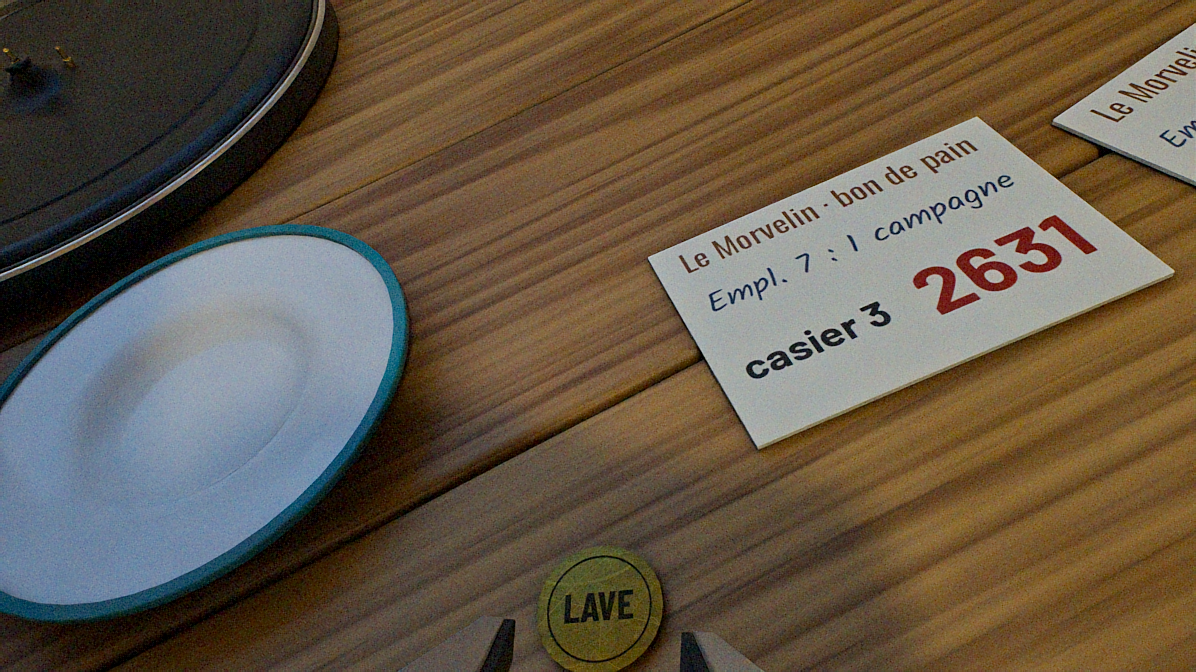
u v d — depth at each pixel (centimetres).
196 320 25.6
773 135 26.1
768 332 21.0
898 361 19.5
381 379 21.5
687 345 21.7
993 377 19.0
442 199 28.3
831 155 24.9
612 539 18.7
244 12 36.7
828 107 26.3
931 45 27.0
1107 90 23.4
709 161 26.1
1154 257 19.7
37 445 23.3
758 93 27.7
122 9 40.1
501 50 33.6
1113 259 19.9
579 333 22.9
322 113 33.9
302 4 36.1
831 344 20.3
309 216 29.5
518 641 17.8
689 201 25.2
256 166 32.5
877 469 18.2
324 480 19.7
